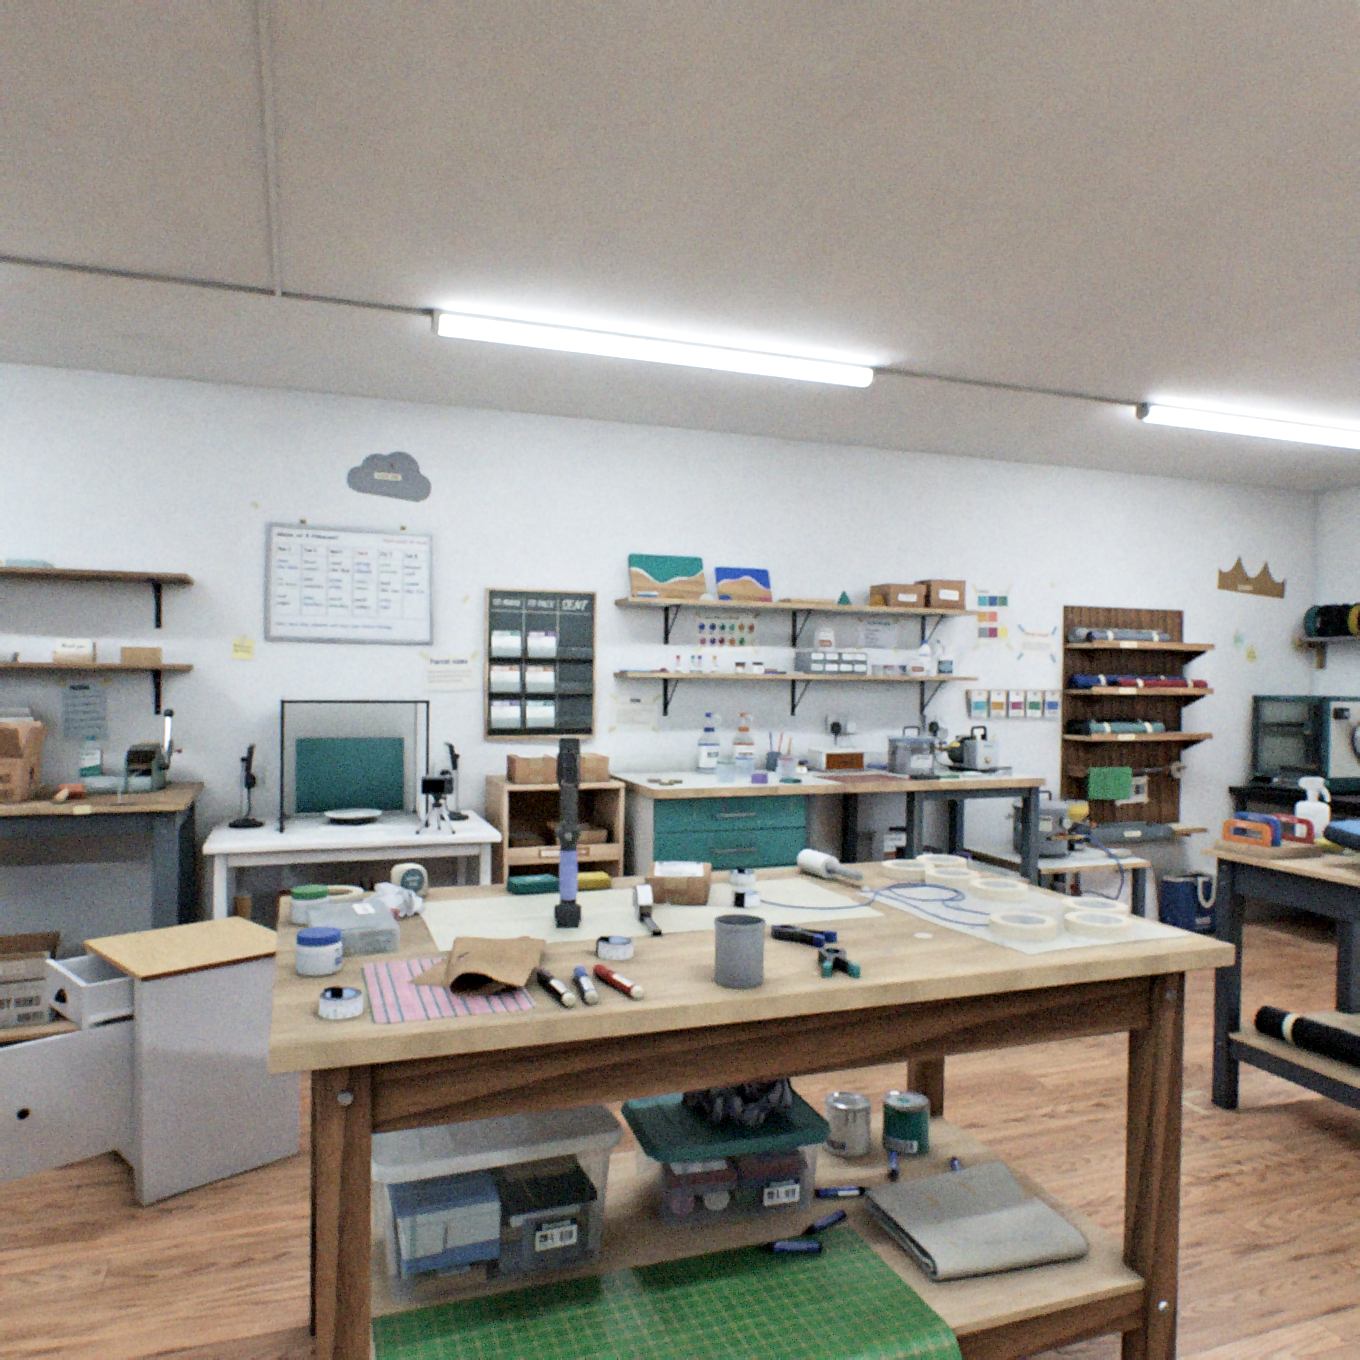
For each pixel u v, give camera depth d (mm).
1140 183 2226
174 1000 2584
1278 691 5789
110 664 3562
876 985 1586
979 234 2498
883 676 4669
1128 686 5176
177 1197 2587
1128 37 1717
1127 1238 1902
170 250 2652
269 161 2146
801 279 2800
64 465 3725
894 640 4925
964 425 4411
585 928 1899
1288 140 2037
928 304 2976
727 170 2196
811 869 2420
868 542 4869
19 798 3211
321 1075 1357
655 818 3857
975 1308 1770
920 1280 1851
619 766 4428
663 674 4307
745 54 1781
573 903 1910
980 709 5072
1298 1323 2132
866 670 4682
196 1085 2627
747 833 3987
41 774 3719
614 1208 2089
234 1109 2698
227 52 1791
